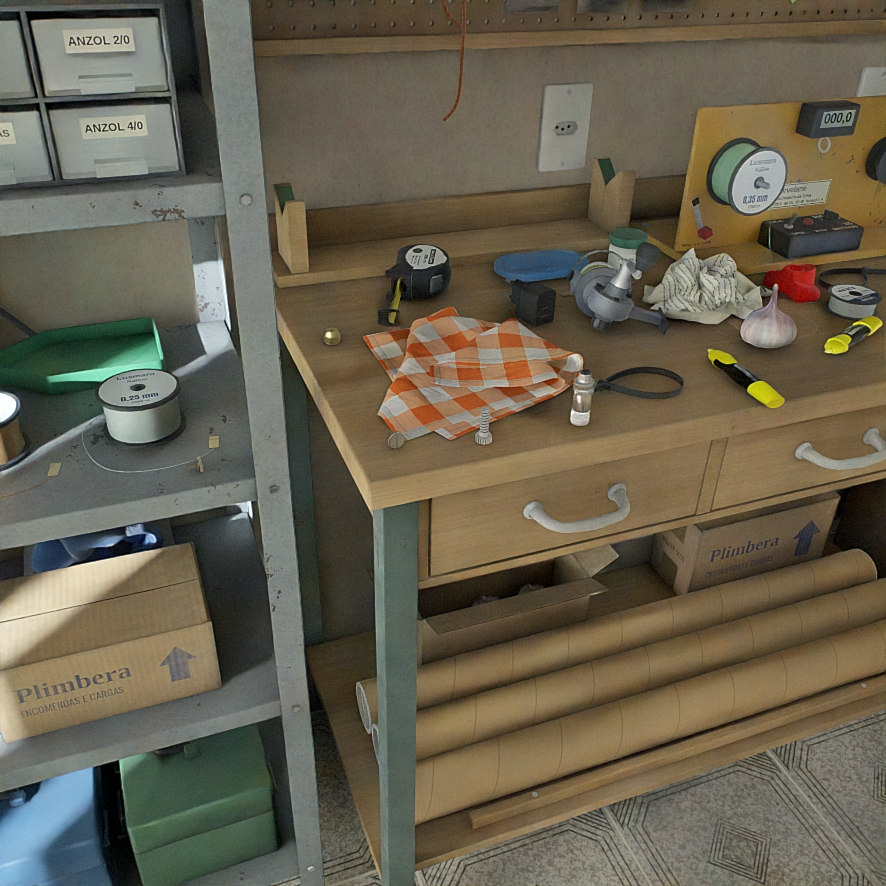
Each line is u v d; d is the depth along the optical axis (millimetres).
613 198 1231
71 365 1079
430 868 1372
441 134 1202
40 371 1065
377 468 775
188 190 727
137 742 1025
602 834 1428
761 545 1629
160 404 921
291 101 1110
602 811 1463
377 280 1131
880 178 1228
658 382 920
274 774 1380
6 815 1145
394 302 1041
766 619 1501
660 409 873
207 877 1237
